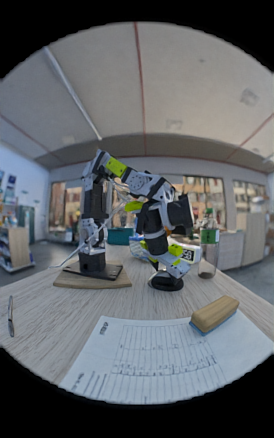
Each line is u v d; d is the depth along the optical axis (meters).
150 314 0.190
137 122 2.991
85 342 0.094
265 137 2.037
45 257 2.693
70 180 5.317
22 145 2.686
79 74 1.007
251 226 1.916
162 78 1.369
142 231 0.292
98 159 0.357
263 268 1.483
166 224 0.247
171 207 0.247
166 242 0.277
